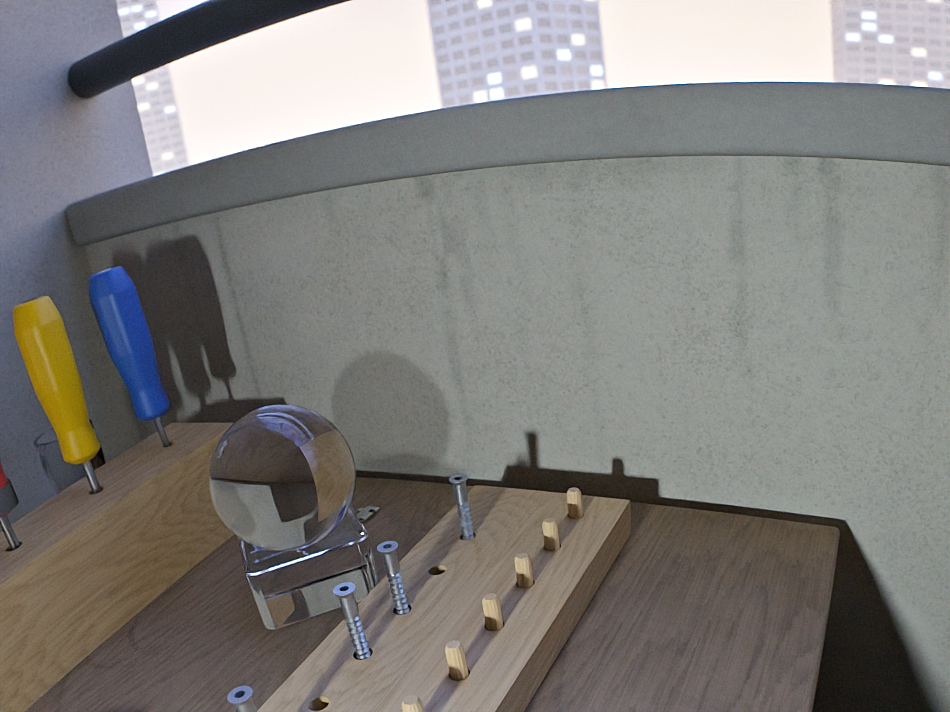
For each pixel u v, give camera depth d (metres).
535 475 0.525
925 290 0.348
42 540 0.387
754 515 0.474
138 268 0.552
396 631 0.357
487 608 0.343
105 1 0.488
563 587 0.371
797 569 0.400
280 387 0.569
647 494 0.498
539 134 0.371
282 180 0.445
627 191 0.384
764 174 0.349
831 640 0.503
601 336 0.444
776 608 0.374
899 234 0.337
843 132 0.309
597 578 0.401
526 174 0.399
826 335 0.387
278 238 0.488
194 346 0.579
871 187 0.329
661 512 0.466
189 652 0.402
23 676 0.371
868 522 0.442
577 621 0.382
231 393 0.594
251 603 0.435
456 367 0.498
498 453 0.526
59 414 0.394
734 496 0.472
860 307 0.370
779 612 0.371
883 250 0.346
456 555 0.407
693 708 0.324
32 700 0.379
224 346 0.566
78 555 0.395
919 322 0.360
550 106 0.359
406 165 0.410
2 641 0.356
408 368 0.513
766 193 0.354
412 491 0.529
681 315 0.416
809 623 0.361
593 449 0.494
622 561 0.425
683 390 0.444
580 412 0.482
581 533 0.411
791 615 0.368
